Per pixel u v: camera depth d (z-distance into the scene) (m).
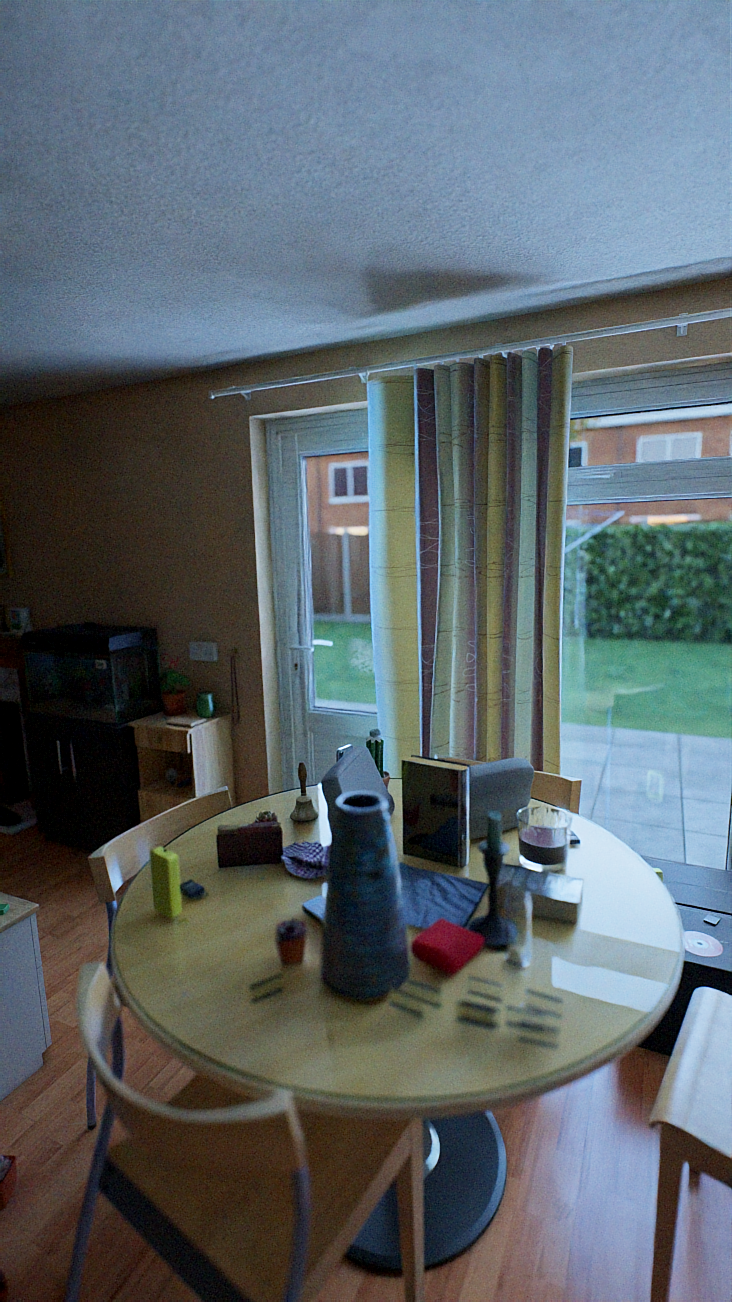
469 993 1.038
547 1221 1.394
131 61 1.024
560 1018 0.980
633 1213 1.407
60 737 3.074
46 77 1.054
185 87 1.084
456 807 1.431
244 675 2.974
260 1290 0.891
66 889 2.821
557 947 1.170
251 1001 1.029
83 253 1.675
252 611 2.893
